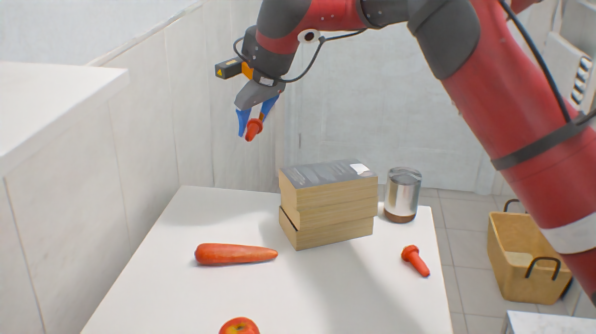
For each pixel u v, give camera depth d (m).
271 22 0.907
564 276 2.016
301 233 1.011
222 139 1.792
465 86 0.550
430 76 2.666
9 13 0.683
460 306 2.101
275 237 1.067
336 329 0.841
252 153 2.333
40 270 0.787
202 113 1.540
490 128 0.546
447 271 2.299
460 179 2.895
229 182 1.943
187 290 0.920
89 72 0.580
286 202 1.050
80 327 0.920
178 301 0.894
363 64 2.689
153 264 0.983
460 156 2.834
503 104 0.526
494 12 0.529
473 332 1.975
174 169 1.338
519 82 0.518
